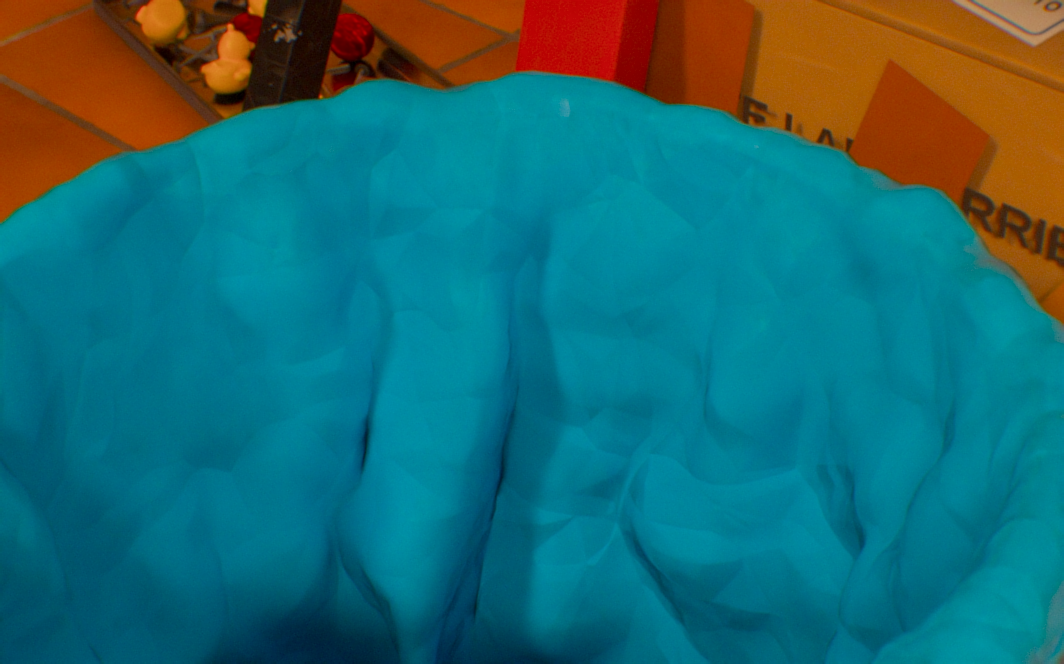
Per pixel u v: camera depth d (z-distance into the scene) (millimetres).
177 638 710
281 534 730
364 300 722
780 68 727
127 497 683
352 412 724
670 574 735
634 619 776
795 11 707
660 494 730
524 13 758
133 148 1302
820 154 652
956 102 671
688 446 719
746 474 693
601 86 687
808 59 714
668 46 757
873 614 627
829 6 694
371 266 716
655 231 691
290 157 680
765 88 738
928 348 610
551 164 689
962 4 673
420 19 1461
